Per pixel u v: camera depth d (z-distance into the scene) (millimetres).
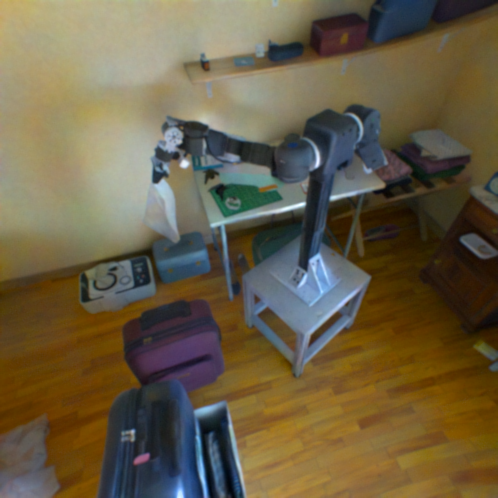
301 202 1554
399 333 1890
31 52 1381
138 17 1379
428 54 1857
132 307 2044
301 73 1709
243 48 1552
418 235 2374
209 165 1728
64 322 1994
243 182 1659
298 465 1500
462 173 2079
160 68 1513
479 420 1621
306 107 1848
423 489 1463
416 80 1941
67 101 1511
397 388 1699
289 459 1513
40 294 2131
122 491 998
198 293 2096
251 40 1540
